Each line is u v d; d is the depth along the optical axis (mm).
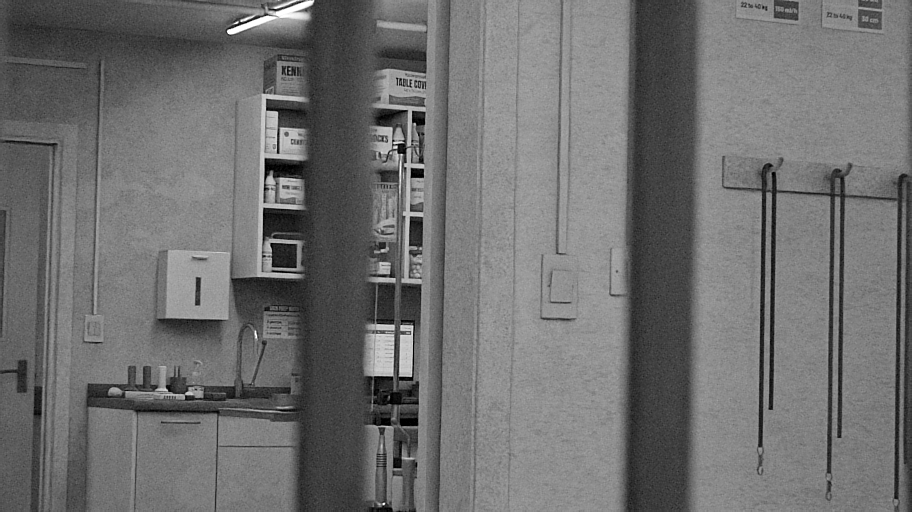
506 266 3896
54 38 9439
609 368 4002
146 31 9506
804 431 4192
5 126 9313
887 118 4308
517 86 3936
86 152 9485
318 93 276
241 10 8651
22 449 10495
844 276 4247
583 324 3980
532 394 3928
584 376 3977
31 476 10507
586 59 4003
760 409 4098
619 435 4006
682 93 297
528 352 3927
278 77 9612
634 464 296
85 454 9435
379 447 4532
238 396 9662
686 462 296
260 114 9524
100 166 9496
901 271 4310
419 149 9978
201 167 9721
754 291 4151
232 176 9785
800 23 4222
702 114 4113
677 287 296
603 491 3987
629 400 297
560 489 3947
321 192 274
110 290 9512
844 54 4266
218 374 9722
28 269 10540
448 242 3985
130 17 9134
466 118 3941
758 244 4159
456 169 3968
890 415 4285
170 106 9666
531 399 3926
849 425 4240
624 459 298
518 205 3929
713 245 4113
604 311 4001
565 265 3958
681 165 297
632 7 302
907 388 322
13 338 10499
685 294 297
